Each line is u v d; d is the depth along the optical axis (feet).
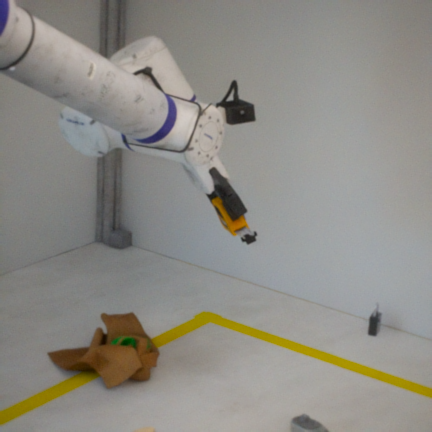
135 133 5.444
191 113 5.579
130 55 6.054
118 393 6.598
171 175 8.473
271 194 7.971
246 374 6.907
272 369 6.987
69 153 8.436
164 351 7.151
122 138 5.792
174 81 6.143
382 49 7.157
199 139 5.617
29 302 7.767
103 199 8.809
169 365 6.970
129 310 7.722
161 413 6.400
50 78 4.784
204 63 8.016
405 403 6.655
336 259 7.789
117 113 5.216
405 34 7.036
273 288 8.182
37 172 8.220
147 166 8.592
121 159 8.723
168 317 7.644
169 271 8.427
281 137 7.792
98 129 5.783
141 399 6.544
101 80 5.012
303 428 6.188
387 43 7.125
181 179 8.426
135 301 7.871
